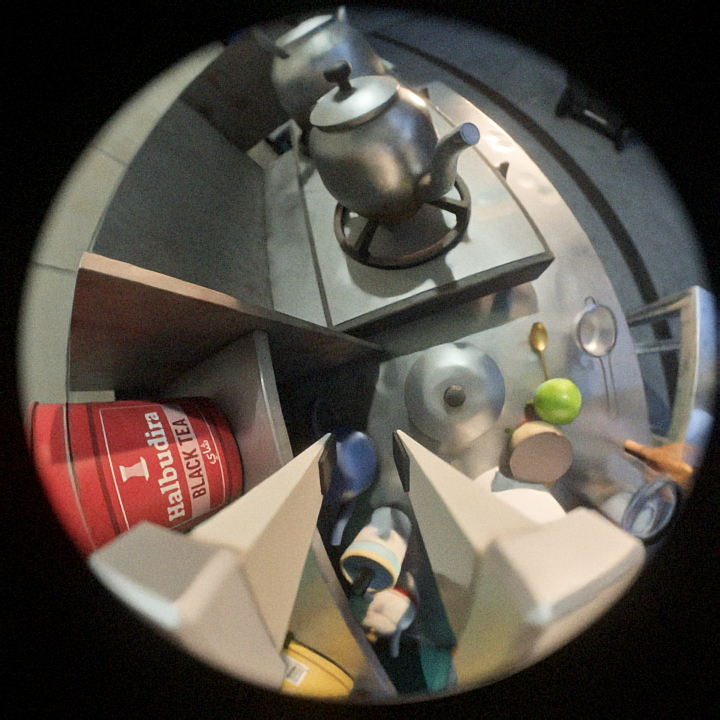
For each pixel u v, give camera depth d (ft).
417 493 0.183
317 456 0.222
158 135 0.618
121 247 0.521
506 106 3.205
